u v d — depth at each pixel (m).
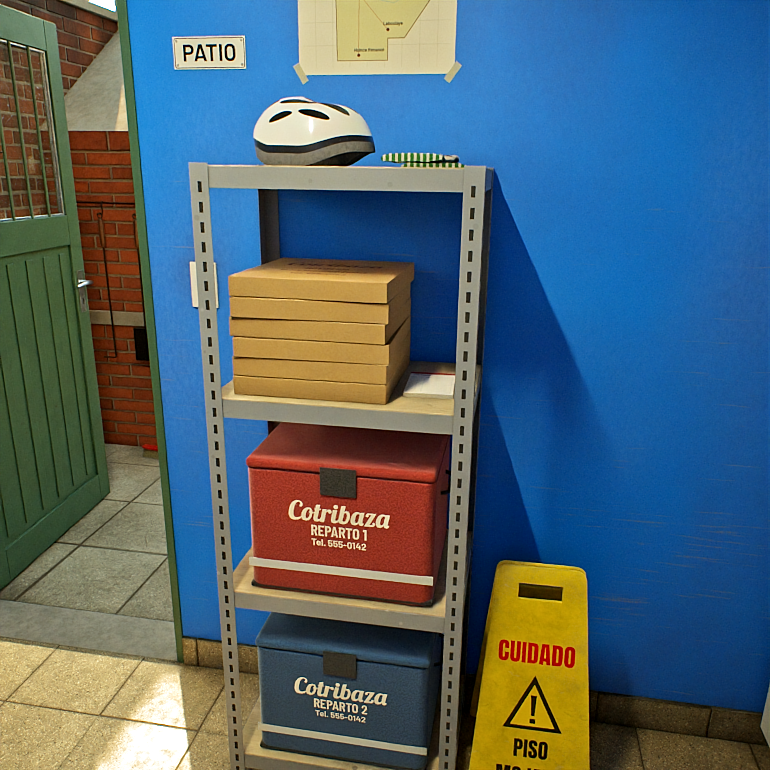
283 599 1.572
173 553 2.074
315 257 1.738
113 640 2.290
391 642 1.644
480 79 1.552
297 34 1.593
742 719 1.889
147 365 3.737
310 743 1.710
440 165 1.304
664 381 1.674
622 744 1.900
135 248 3.547
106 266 3.517
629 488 1.767
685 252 1.581
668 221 1.568
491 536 1.876
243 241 1.759
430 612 1.524
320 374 1.434
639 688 1.931
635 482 1.760
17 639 2.289
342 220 1.699
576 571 1.604
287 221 1.724
